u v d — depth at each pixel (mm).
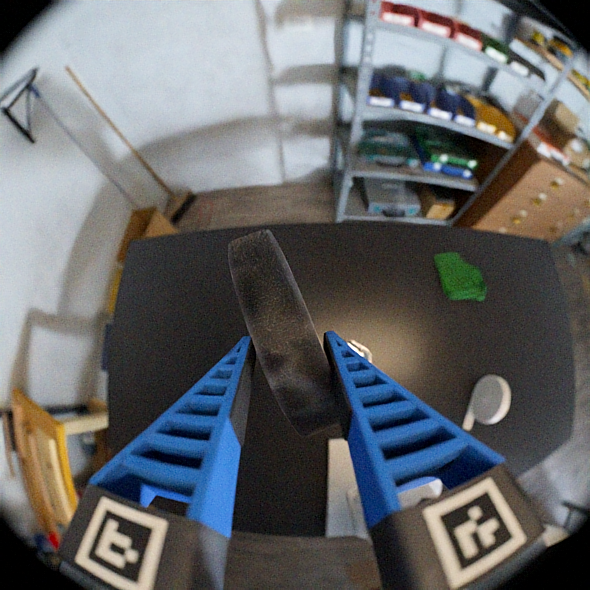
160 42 472
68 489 227
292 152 1256
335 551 698
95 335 879
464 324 425
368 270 483
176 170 1321
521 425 314
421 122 931
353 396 60
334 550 702
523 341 390
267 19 469
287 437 379
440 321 433
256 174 1444
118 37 356
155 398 411
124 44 405
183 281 502
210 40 530
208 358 439
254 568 648
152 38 438
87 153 670
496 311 426
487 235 498
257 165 1361
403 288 464
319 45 595
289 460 361
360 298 463
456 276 455
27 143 336
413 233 508
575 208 586
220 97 844
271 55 646
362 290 469
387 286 468
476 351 401
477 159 874
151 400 410
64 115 469
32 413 296
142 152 1100
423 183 1173
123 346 455
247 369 83
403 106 577
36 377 464
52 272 615
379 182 1222
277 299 86
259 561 677
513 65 247
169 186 1469
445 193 1127
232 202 1509
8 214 344
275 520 308
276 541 750
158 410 402
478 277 443
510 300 430
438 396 380
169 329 464
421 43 489
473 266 467
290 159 1316
